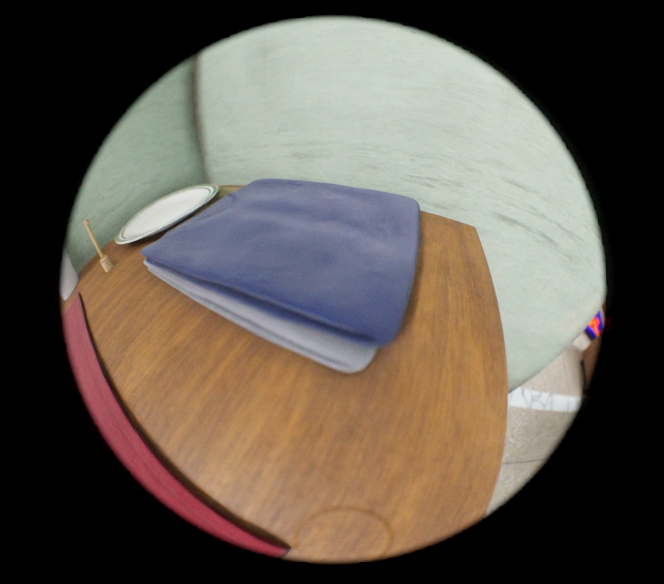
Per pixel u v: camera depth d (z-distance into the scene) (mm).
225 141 458
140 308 175
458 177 327
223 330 163
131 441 75
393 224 237
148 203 413
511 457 525
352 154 386
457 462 89
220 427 107
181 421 104
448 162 318
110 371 114
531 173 238
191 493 64
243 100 356
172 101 305
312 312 132
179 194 419
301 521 67
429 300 192
